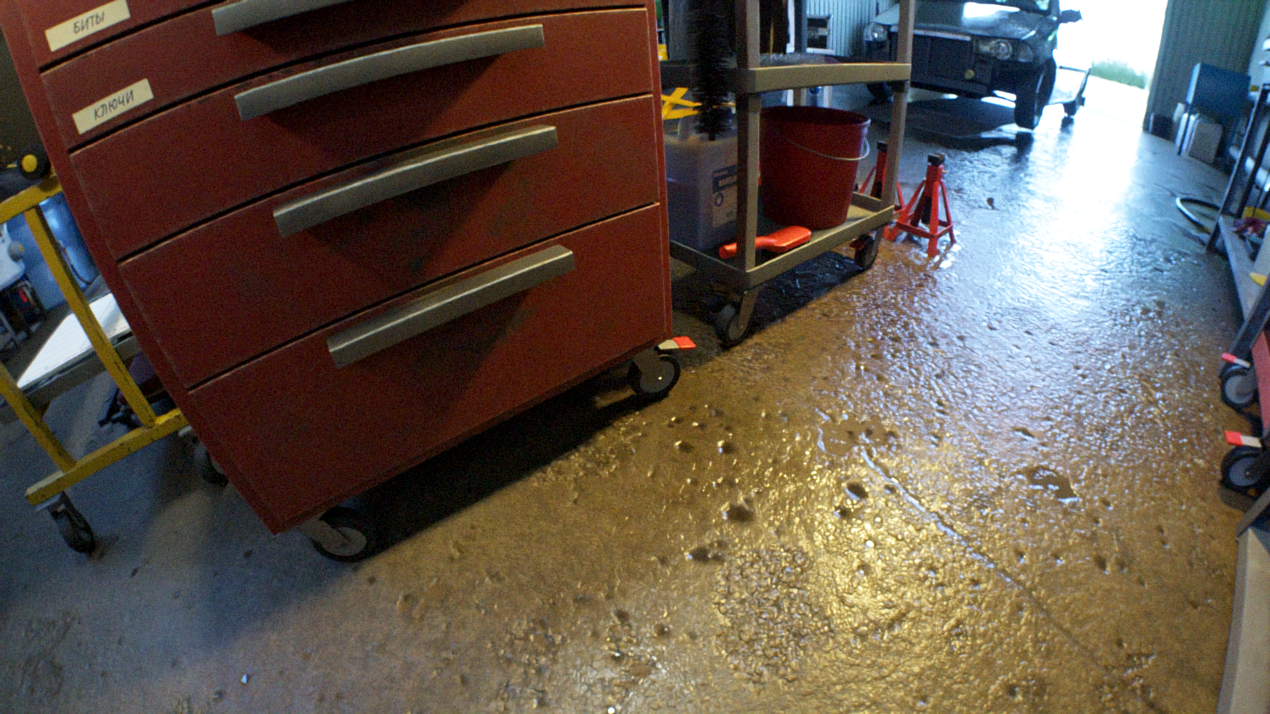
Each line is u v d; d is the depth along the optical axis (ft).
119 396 2.959
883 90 12.911
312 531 1.999
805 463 2.507
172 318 1.249
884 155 4.505
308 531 1.990
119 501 2.557
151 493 2.622
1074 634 1.477
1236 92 7.464
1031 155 7.841
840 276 4.095
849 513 2.219
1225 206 3.815
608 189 2.047
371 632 1.912
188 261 1.220
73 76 0.785
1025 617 1.610
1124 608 1.479
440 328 1.880
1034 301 3.542
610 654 1.811
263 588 2.079
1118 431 2.286
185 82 1.001
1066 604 1.593
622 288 2.342
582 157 1.906
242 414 1.522
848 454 2.518
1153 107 12.844
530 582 2.107
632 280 2.356
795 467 2.495
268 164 1.259
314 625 1.928
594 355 2.427
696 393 3.045
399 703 1.655
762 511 2.302
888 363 3.088
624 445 2.751
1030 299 3.572
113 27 0.800
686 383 3.132
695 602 1.963
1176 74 11.421
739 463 2.563
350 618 1.966
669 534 2.259
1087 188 6.206
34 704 1.327
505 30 1.399
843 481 2.379
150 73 0.926
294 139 1.275
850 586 1.916
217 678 1.663
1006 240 4.554
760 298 3.894
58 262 1.692
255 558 2.229
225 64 1.050
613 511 2.396
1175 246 4.371
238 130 1.159
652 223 2.270
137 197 1.045
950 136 8.881
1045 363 2.895
